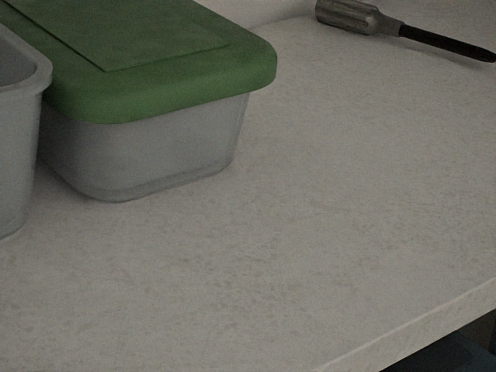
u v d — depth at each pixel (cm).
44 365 34.4
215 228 42.7
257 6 64.2
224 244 41.7
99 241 41.2
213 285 39.2
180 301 38.2
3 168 45.7
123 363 34.9
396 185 47.0
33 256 39.9
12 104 51.2
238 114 52.1
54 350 35.2
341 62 58.9
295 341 36.7
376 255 41.9
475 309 41.0
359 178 47.3
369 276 40.5
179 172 46.5
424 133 51.9
